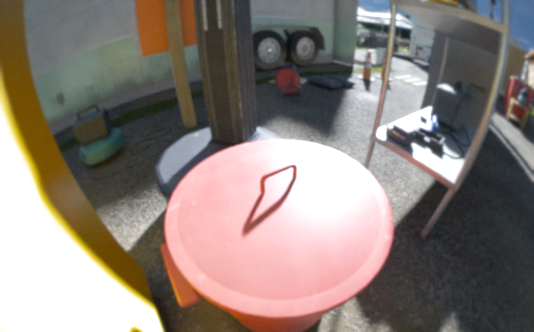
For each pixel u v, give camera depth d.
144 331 0.315
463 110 0.757
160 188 0.634
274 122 1.578
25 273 0.096
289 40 3.162
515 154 1.233
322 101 1.959
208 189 0.353
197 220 0.302
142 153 1.300
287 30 3.175
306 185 0.335
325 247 0.258
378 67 4.012
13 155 0.126
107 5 1.555
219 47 0.593
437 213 0.631
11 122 0.123
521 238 0.544
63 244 0.203
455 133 0.843
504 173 1.000
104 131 1.118
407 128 0.716
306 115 1.678
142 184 1.039
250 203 0.310
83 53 1.711
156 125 1.663
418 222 0.781
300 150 0.448
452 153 0.687
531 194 0.765
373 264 0.240
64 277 0.170
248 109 0.752
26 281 0.091
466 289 0.483
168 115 1.828
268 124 1.553
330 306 0.203
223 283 0.229
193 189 0.361
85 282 0.217
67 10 1.219
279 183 0.329
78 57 1.691
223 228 0.285
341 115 1.685
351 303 0.554
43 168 0.203
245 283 0.228
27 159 0.160
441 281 0.544
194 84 2.740
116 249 0.412
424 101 1.325
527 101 1.740
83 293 0.196
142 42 1.098
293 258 0.248
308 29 3.358
